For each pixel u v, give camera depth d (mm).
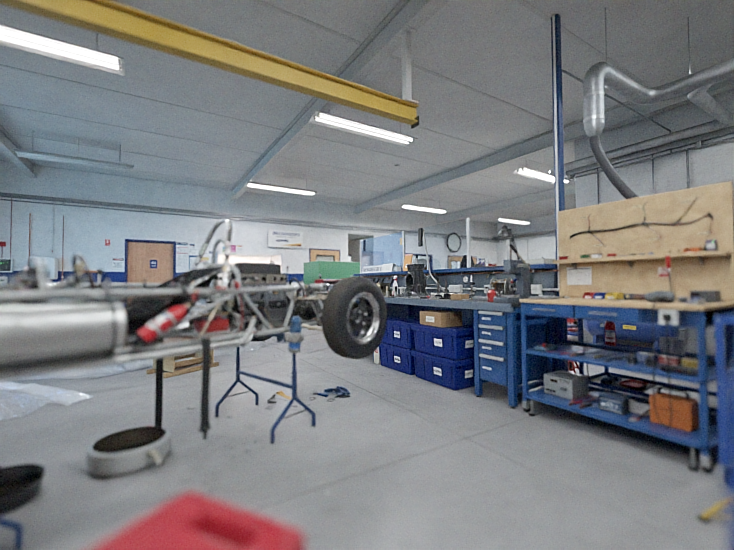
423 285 4261
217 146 6340
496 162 6710
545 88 4512
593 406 2513
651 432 2091
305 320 2963
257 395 3029
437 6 2829
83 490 1783
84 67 4016
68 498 1717
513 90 4554
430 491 1756
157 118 5258
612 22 3371
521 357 3036
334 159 7042
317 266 8937
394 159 7064
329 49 3734
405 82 3078
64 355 1511
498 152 6674
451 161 7201
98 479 1883
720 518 1542
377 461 2055
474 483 1823
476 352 3210
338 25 3388
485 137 6022
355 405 3001
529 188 9309
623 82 3210
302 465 2015
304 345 5939
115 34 2005
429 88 4494
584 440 2310
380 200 10017
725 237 2234
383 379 3807
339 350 2381
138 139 6013
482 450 2181
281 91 4542
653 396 2057
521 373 3030
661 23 3388
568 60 3945
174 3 3110
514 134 5907
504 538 1430
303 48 3715
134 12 2026
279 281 2722
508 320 2931
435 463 2028
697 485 1793
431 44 3666
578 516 1561
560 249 3122
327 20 3322
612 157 5103
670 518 1544
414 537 1439
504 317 2964
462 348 3435
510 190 9499
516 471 1936
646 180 4949
